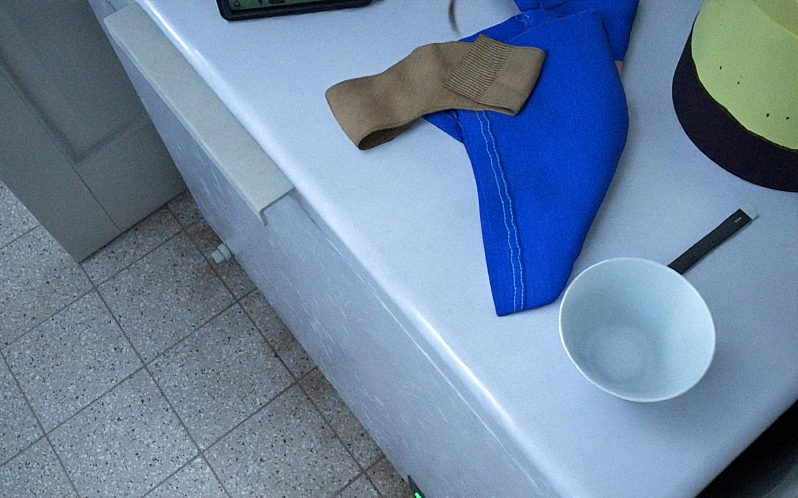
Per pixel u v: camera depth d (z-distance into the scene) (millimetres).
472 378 499
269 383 1400
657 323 479
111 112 1328
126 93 1322
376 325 666
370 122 576
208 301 1485
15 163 1260
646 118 586
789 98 476
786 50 452
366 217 557
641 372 483
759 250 529
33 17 1109
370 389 949
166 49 662
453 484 837
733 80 502
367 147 584
